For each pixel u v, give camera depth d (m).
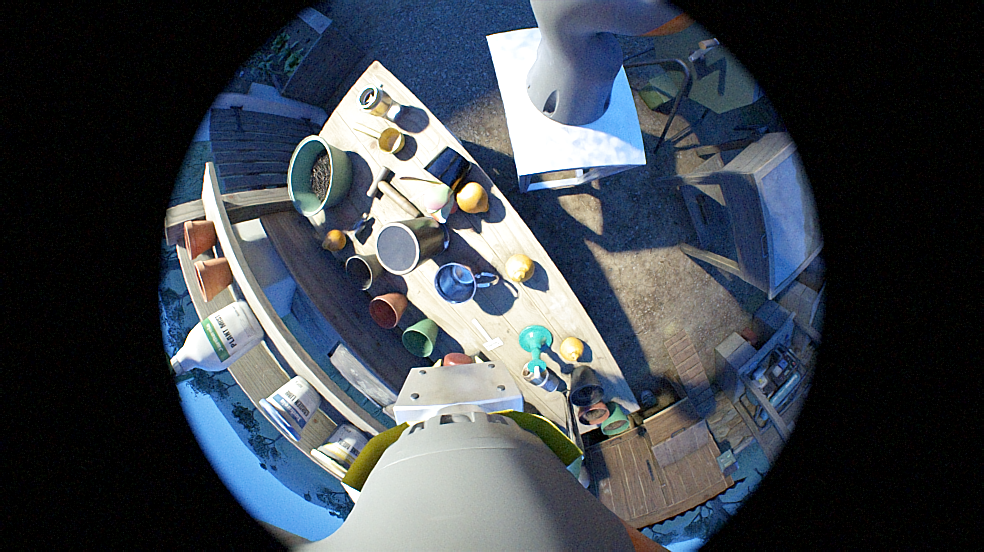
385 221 0.527
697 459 0.749
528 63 0.377
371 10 0.647
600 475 1.197
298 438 0.219
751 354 0.979
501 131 1.094
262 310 0.244
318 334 0.635
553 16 0.130
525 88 0.411
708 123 0.756
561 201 1.210
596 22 0.116
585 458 1.441
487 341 0.626
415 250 0.361
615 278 1.337
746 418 0.890
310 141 0.365
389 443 0.089
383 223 0.530
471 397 0.128
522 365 0.645
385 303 0.601
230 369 0.205
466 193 0.408
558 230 1.281
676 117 0.825
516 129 0.462
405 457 0.056
